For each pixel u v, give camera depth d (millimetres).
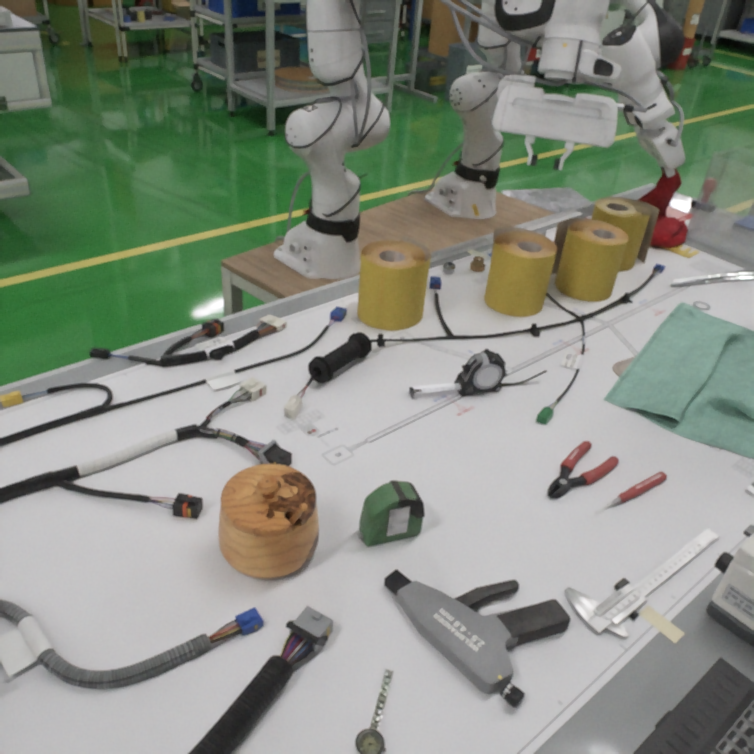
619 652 721
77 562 761
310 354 1121
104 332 2807
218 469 894
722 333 1233
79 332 2793
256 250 1803
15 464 874
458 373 1109
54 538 785
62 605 716
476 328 1226
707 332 1273
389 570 784
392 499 780
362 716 646
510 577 789
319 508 852
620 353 1195
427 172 4634
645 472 951
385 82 6044
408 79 6191
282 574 750
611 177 4834
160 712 634
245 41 5804
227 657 683
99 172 4196
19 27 3042
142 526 808
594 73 1125
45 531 792
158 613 717
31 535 786
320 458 925
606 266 1297
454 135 5359
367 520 795
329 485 885
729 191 4782
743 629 731
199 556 780
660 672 706
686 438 1018
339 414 1003
